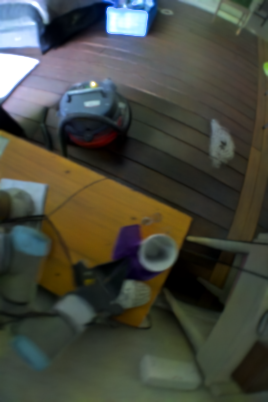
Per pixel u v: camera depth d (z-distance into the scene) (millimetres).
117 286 364
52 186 484
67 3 783
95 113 781
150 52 1251
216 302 995
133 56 1231
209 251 1041
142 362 328
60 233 467
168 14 1407
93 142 981
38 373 184
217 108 1193
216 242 662
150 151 1108
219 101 1206
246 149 1157
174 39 1308
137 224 480
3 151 490
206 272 1022
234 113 1199
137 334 484
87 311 252
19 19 771
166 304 859
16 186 462
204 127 1157
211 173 1111
